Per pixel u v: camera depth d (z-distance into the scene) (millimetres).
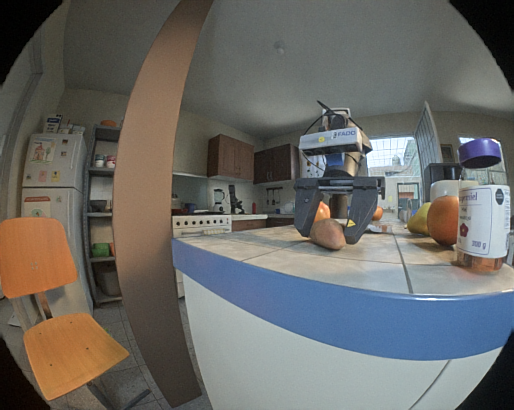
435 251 132
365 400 66
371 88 1449
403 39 564
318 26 797
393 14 366
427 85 942
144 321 427
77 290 777
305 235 242
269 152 3058
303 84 1661
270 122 2721
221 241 275
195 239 286
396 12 327
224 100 2044
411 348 56
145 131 445
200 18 502
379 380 66
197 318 240
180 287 1589
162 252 504
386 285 89
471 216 61
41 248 274
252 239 299
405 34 496
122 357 293
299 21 780
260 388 149
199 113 2334
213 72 1461
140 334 405
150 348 419
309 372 109
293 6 631
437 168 491
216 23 810
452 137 1161
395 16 374
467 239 64
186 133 2257
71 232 801
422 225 228
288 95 1920
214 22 796
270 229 454
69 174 775
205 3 490
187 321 1251
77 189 930
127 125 396
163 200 510
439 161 943
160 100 467
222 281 182
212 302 205
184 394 466
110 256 1264
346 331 91
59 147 665
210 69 1406
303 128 2880
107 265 1326
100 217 1433
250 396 162
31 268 206
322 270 135
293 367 121
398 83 1173
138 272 437
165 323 484
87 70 774
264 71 1481
